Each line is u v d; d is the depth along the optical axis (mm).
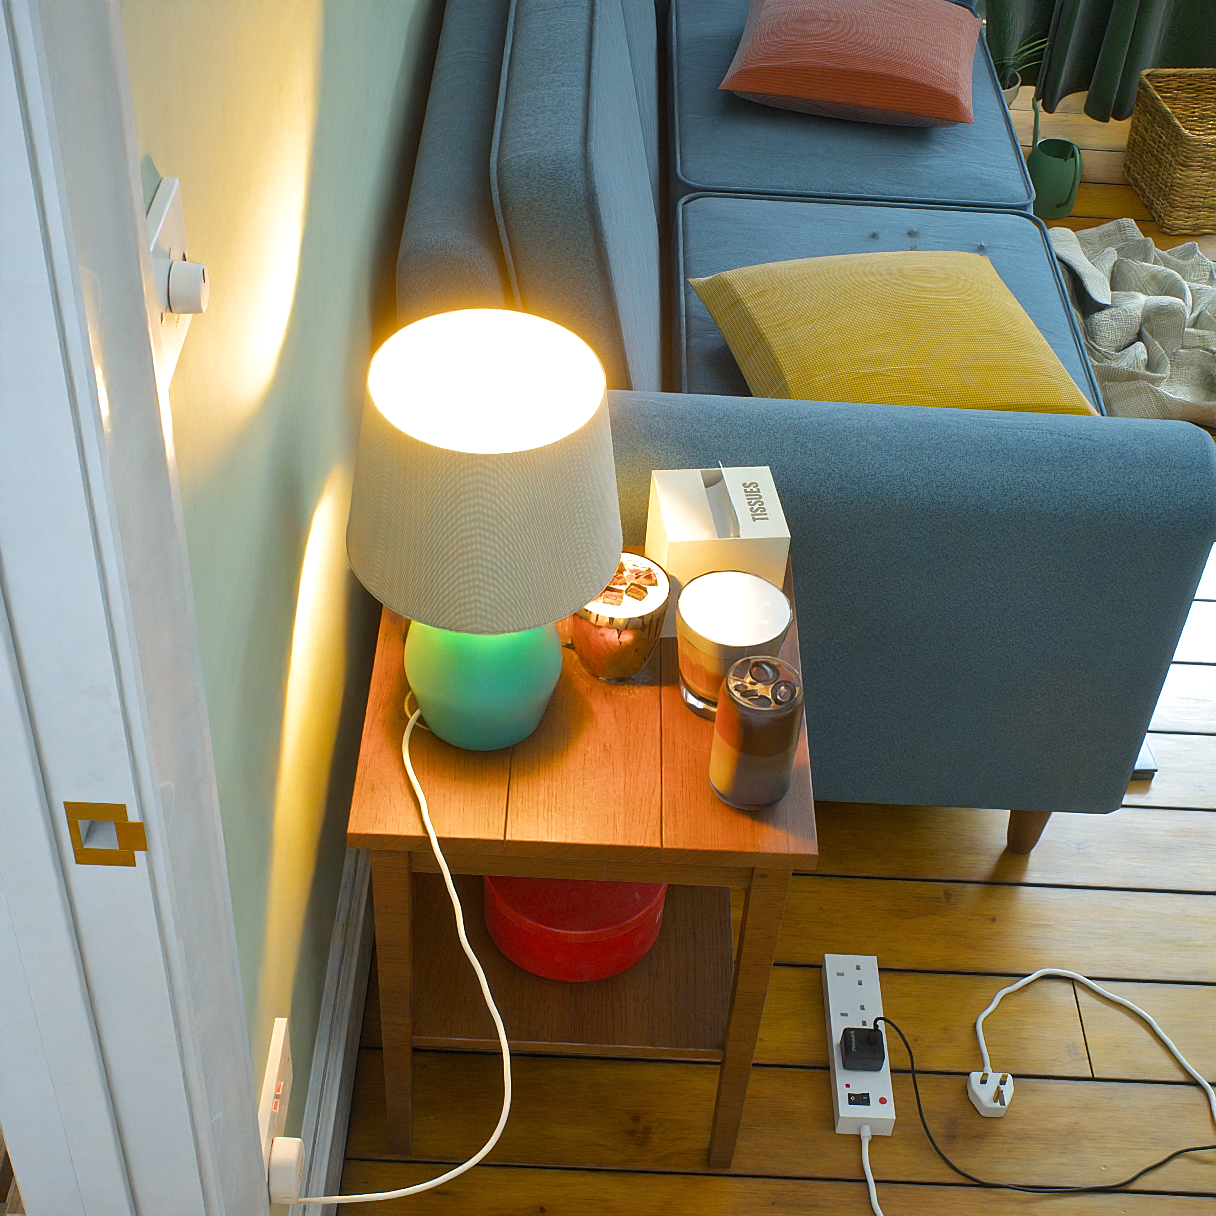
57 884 1037
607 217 1984
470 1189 1985
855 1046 2074
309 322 1573
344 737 1997
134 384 880
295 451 1530
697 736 1743
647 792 1685
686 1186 2002
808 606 2038
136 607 933
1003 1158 2051
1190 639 2727
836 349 2214
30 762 971
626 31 2604
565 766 1704
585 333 2036
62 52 748
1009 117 2990
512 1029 1902
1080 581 2009
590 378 1551
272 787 1498
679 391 2398
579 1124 2052
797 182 2783
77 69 765
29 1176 1259
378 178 2051
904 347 2217
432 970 1952
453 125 2145
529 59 2112
